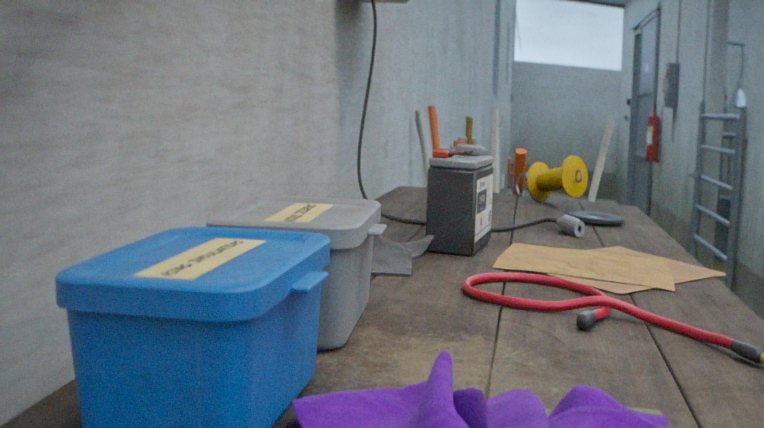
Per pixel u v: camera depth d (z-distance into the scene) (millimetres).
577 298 813
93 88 504
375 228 636
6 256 423
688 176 7131
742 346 633
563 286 852
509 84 10733
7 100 409
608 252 1101
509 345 634
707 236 6612
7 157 415
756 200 4891
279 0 885
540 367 585
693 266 1056
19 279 438
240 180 811
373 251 919
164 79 613
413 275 869
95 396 392
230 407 385
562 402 467
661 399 534
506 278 863
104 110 522
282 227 558
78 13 474
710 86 6339
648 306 804
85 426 399
